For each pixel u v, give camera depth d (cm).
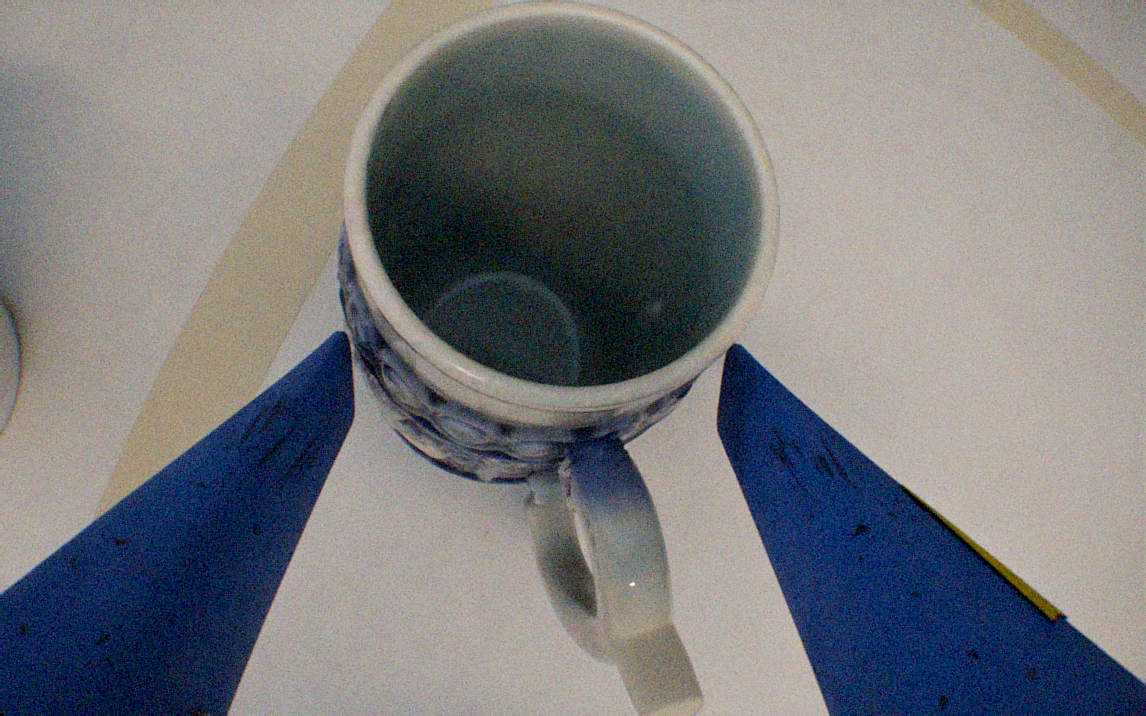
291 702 21.0
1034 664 5.9
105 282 22.3
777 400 11.8
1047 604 6.8
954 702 5.8
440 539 22.9
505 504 23.5
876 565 7.8
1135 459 28.8
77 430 21.2
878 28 30.3
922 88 30.1
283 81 24.8
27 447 20.7
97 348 21.8
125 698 5.4
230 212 23.6
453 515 23.1
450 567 22.8
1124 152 32.6
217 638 7.3
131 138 23.3
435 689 21.9
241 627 8.1
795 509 9.9
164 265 22.8
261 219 23.7
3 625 5.4
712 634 23.8
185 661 6.5
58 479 20.7
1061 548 27.1
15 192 22.1
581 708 22.6
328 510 22.4
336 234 24.1
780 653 24.1
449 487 23.3
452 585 22.7
